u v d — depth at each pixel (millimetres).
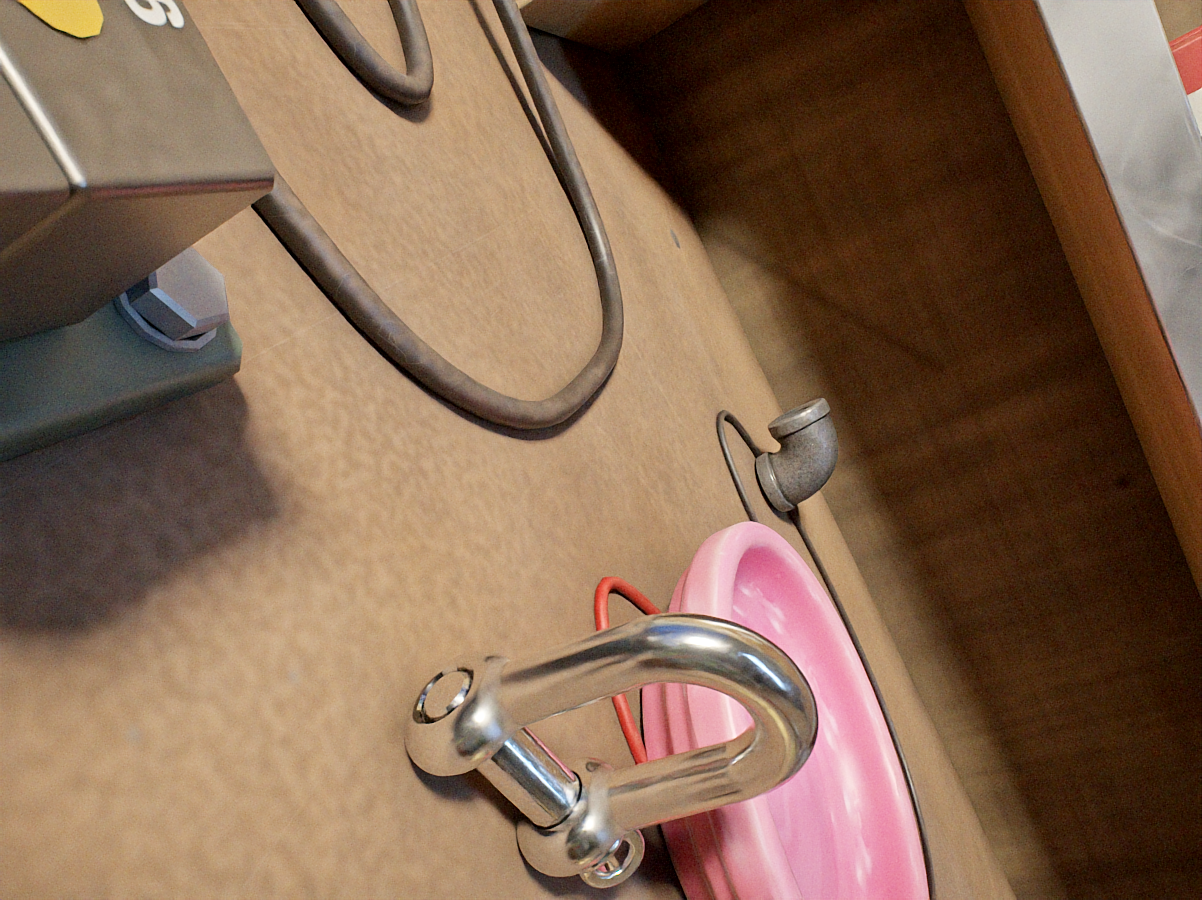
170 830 100
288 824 114
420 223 203
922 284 431
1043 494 448
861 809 261
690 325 371
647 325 320
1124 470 434
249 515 127
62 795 92
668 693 188
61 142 66
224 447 128
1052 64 262
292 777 117
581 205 291
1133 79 248
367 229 182
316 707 125
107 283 90
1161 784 480
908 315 438
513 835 151
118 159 69
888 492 469
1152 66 246
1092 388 426
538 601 185
